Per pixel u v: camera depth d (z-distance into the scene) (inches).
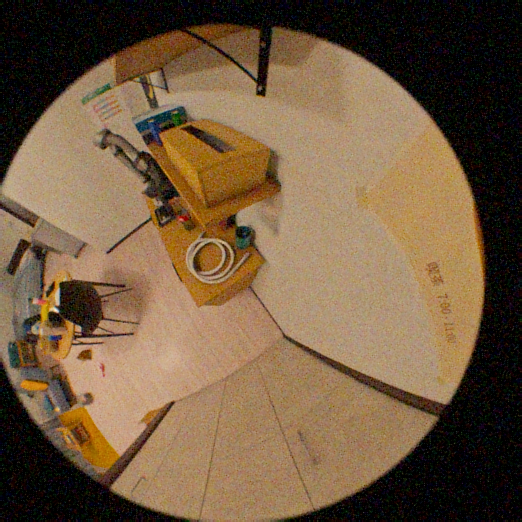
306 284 15.40
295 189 8.70
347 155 4.09
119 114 16.45
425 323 3.40
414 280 3.81
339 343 14.52
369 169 3.63
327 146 4.59
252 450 10.17
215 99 6.91
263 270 27.01
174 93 9.10
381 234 4.89
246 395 25.39
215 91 6.08
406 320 4.80
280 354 35.50
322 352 21.77
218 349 45.85
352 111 2.28
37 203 14.41
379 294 6.55
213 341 46.68
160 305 50.20
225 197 8.69
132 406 36.24
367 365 10.19
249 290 51.97
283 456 7.51
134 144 28.02
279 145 6.95
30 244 41.74
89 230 39.75
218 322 48.67
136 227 58.56
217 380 42.36
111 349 43.76
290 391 19.08
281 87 3.39
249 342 46.57
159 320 48.52
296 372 23.35
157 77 7.25
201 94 7.17
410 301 4.33
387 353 6.97
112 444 24.87
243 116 6.91
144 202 50.96
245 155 6.23
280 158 7.75
